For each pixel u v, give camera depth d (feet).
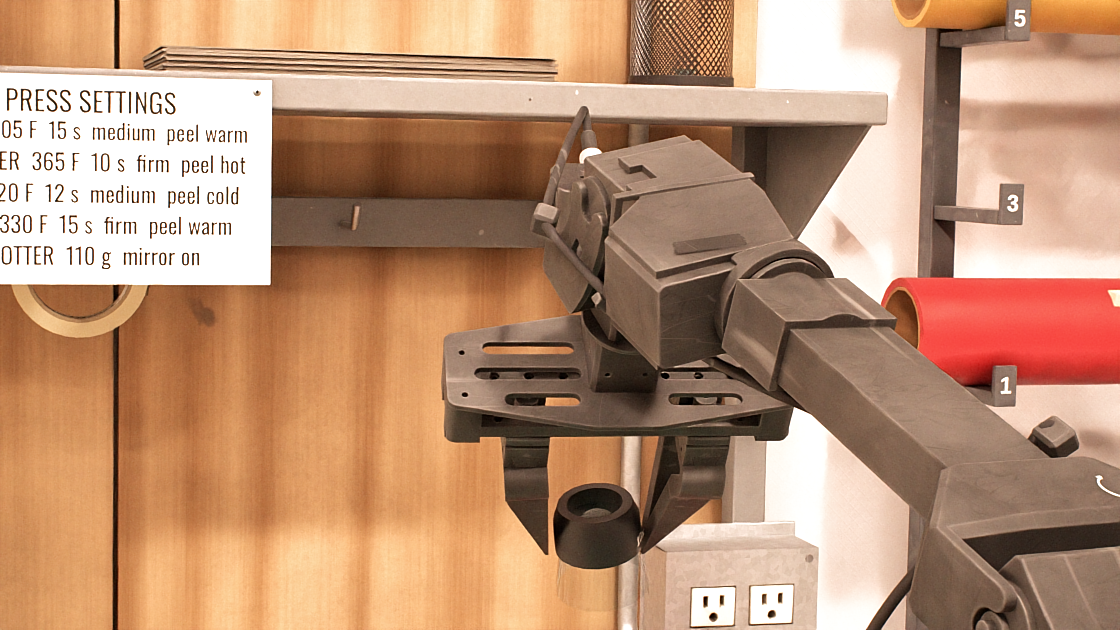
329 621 5.693
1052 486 1.948
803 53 6.030
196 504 5.568
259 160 4.616
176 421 5.535
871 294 6.153
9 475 5.430
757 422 2.904
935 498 1.904
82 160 4.513
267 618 5.646
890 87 6.113
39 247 4.504
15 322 5.401
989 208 5.687
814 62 6.042
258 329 5.573
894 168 6.138
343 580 5.694
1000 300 5.601
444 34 5.641
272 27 5.514
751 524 5.157
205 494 5.572
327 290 5.614
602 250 2.611
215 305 5.536
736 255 2.353
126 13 5.410
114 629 5.635
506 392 2.835
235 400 5.572
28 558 5.461
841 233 6.110
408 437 5.709
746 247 2.368
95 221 4.531
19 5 5.336
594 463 5.861
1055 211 6.293
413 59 4.787
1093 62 6.285
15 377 5.412
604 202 2.578
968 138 6.194
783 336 2.234
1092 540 1.922
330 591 5.687
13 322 5.399
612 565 3.062
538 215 2.721
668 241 2.388
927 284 5.597
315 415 5.634
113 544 5.615
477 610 5.805
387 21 5.596
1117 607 1.777
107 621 5.530
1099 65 6.291
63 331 5.157
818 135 5.381
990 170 6.223
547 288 5.780
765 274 2.328
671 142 2.654
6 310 5.392
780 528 5.179
